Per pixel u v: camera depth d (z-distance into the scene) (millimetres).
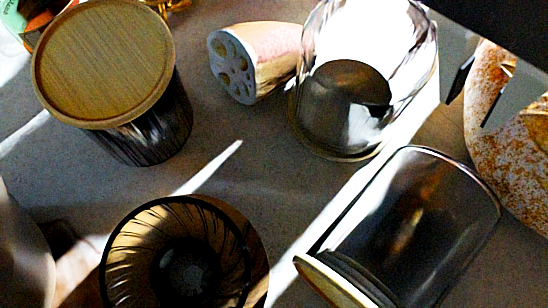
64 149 462
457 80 224
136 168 450
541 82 178
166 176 445
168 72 330
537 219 362
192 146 452
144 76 334
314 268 320
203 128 457
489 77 386
